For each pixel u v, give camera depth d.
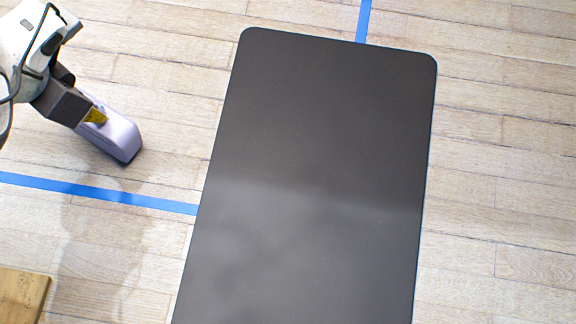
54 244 1.038
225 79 1.159
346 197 1.072
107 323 0.993
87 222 1.053
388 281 1.020
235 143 1.106
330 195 1.073
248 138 1.110
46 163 1.091
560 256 1.045
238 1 1.223
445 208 1.073
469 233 1.057
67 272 1.022
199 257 1.030
